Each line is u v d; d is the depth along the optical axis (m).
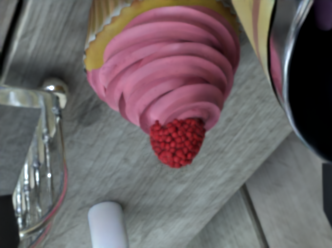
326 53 0.160
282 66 0.096
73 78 0.261
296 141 0.420
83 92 0.270
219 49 0.208
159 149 0.193
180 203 0.375
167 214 0.382
